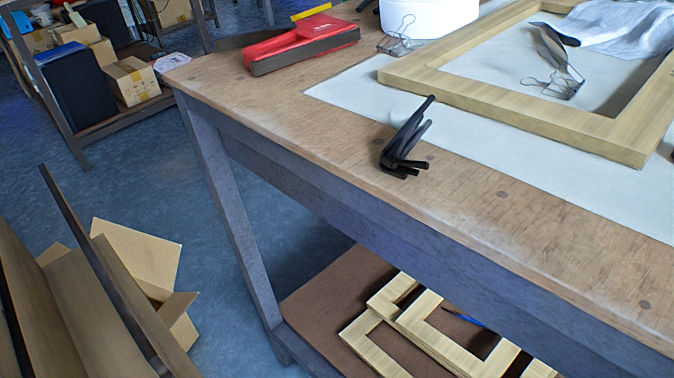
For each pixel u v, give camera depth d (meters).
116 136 2.358
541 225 0.304
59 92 1.925
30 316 0.394
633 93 0.438
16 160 2.291
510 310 0.383
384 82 0.512
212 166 0.731
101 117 2.111
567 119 0.378
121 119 2.136
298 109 0.493
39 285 0.528
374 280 1.095
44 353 0.362
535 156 0.369
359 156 0.401
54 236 1.701
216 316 1.299
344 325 0.998
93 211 1.810
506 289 0.312
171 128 2.347
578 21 0.614
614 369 0.321
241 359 1.172
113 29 3.101
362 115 0.464
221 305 1.332
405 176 0.363
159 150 2.166
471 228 0.310
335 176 0.417
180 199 1.806
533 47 0.563
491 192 0.339
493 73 0.511
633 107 0.382
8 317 0.352
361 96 0.499
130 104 2.207
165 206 1.779
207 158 0.718
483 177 0.356
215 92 0.562
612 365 0.321
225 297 1.356
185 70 0.645
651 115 0.368
